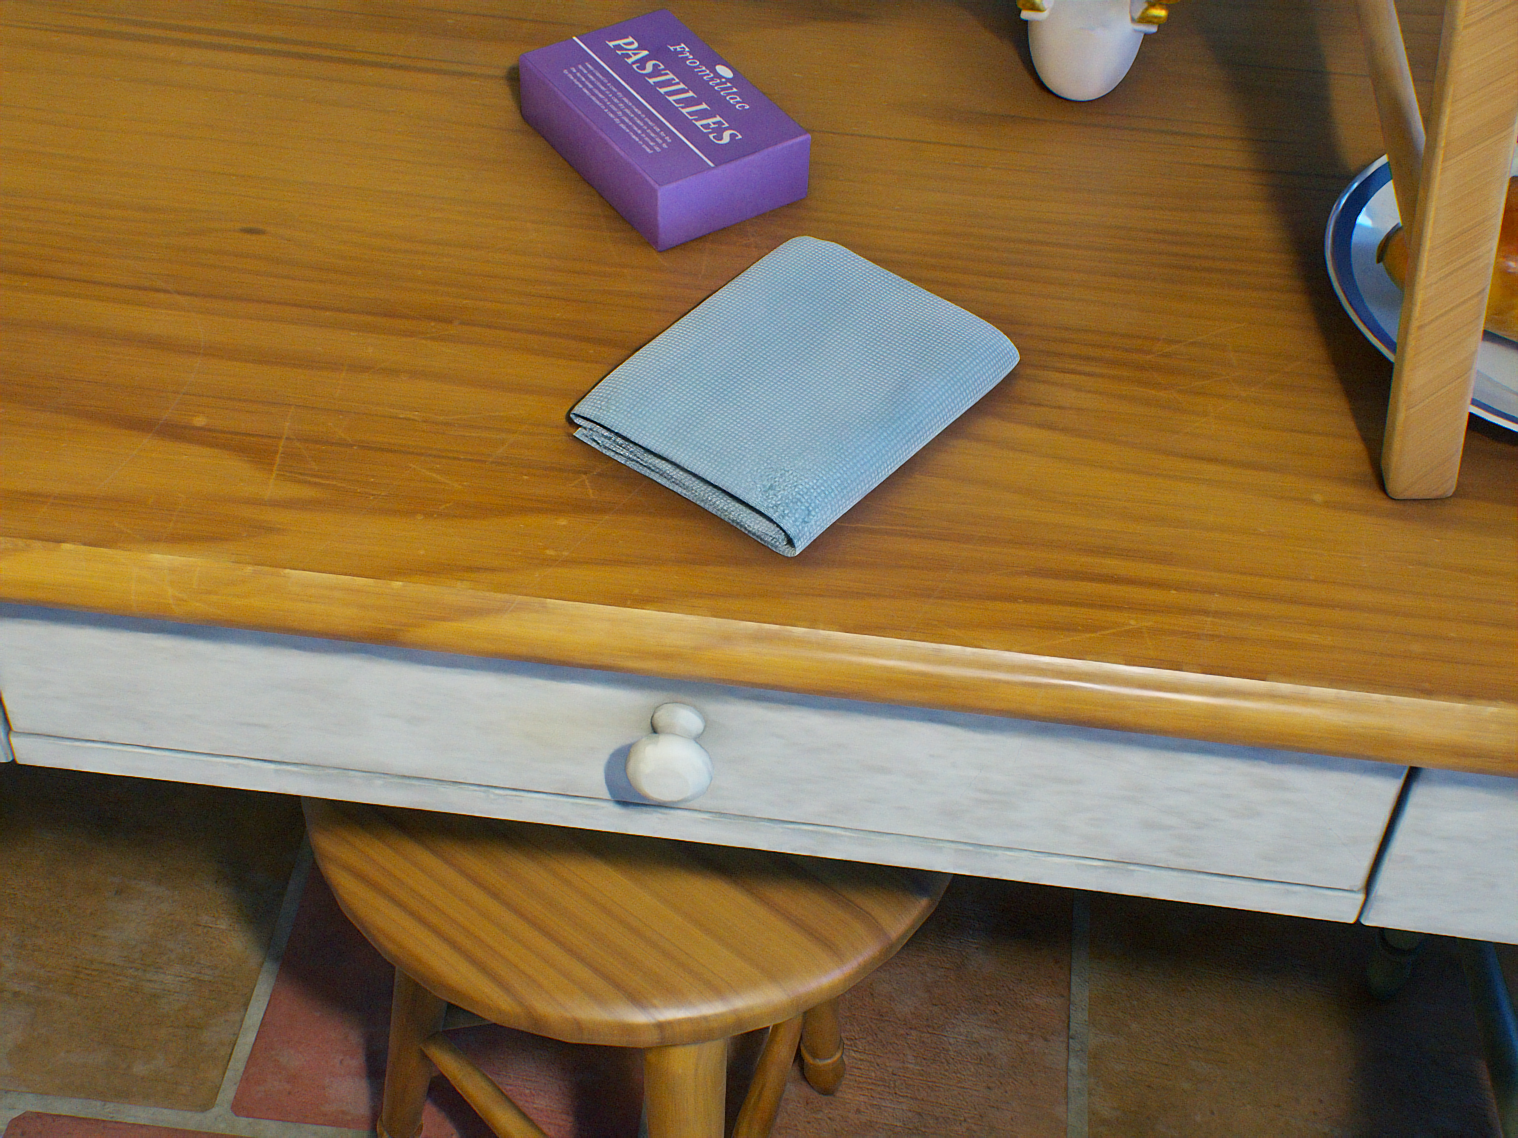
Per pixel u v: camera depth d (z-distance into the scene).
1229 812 0.683
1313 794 0.673
